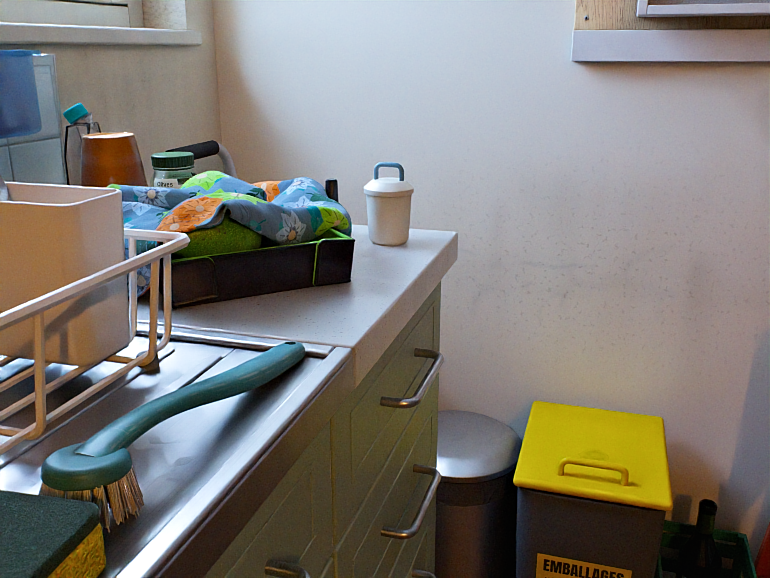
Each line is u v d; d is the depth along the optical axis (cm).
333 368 53.8
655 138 128.4
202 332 60.5
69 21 120.8
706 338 135.9
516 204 138.9
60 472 35.0
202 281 65.3
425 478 97.5
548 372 146.9
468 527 131.5
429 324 91.6
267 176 152.5
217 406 49.3
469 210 142.0
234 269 67.5
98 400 49.8
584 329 142.2
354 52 139.5
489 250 143.1
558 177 135.2
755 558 145.6
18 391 51.5
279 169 151.2
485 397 152.6
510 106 134.0
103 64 116.2
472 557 133.6
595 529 118.6
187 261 64.3
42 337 40.5
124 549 35.2
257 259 68.3
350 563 68.5
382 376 73.3
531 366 147.6
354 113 143.0
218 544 38.7
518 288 143.7
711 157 126.7
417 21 134.5
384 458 76.8
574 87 129.9
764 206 126.5
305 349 57.2
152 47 127.9
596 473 120.8
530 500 120.5
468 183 140.5
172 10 137.2
